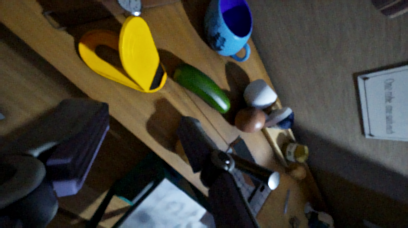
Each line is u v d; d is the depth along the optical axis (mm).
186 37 236
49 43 152
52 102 740
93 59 171
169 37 221
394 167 312
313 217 679
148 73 184
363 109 270
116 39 182
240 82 310
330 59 250
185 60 237
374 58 211
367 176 384
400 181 326
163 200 396
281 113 256
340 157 403
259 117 248
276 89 388
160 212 394
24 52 678
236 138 315
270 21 274
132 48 128
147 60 168
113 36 180
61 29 155
